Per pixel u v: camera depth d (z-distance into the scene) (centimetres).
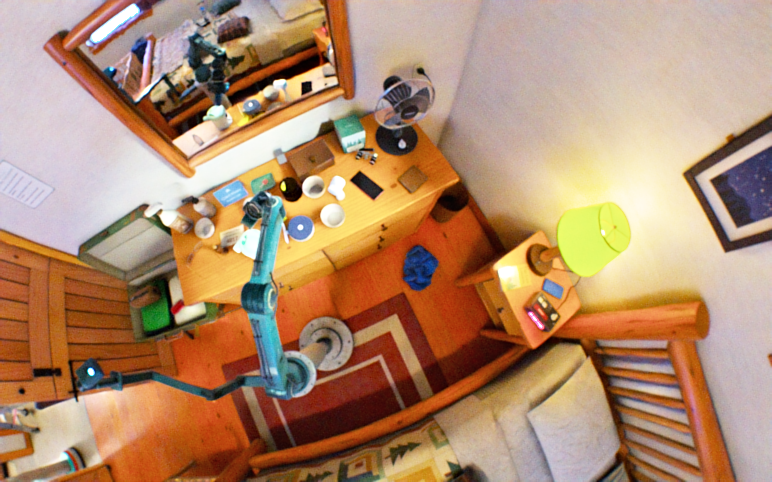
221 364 172.1
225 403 158.8
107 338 128.0
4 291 72.3
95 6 42.5
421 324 156.8
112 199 103.3
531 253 100.9
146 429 155.7
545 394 72.4
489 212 157.4
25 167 64.8
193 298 107.2
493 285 111.3
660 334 33.3
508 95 99.4
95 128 71.8
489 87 109.3
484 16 86.8
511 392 86.5
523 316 93.8
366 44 90.1
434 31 93.1
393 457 83.5
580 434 48.9
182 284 111.1
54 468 109.7
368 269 180.1
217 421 153.4
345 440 109.7
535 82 80.1
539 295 90.0
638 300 51.7
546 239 103.9
